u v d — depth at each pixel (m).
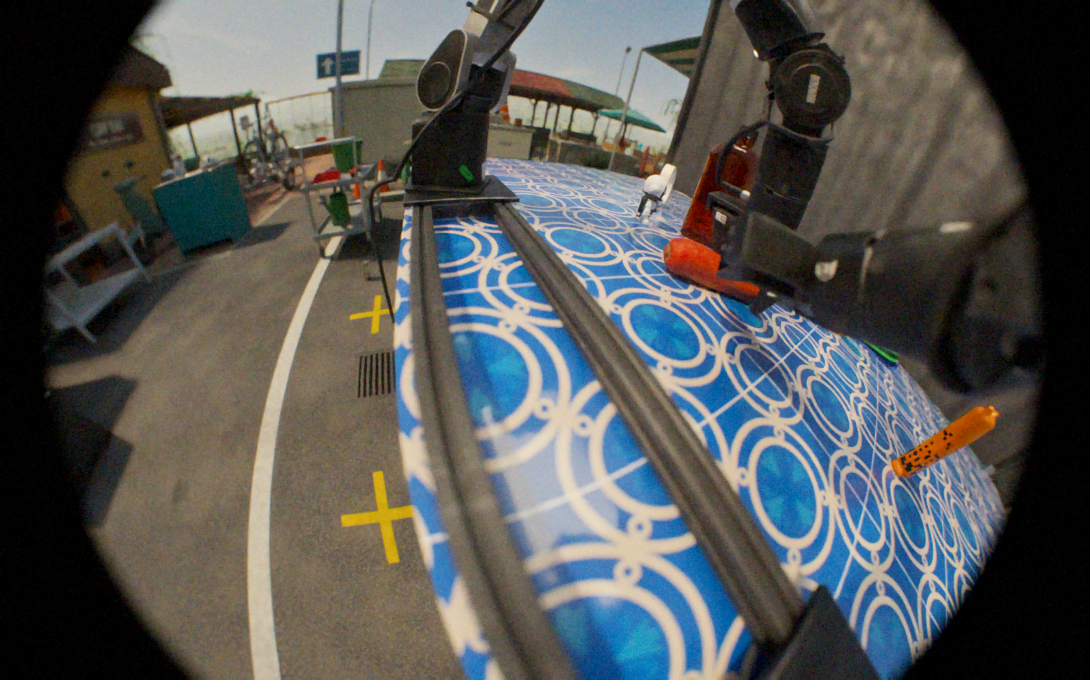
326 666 0.219
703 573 0.067
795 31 0.063
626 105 1.776
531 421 0.116
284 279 1.404
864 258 0.059
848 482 0.093
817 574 0.055
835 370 0.194
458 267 0.199
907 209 0.226
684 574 0.067
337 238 1.930
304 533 0.502
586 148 4.517
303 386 0.910
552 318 0.172
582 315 0.147
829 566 0.056
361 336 1.211
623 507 0.090
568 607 0.058
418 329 0.118
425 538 0.069
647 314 0.195
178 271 1.144
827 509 0.081
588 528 0.083
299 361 0.994
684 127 0.754
